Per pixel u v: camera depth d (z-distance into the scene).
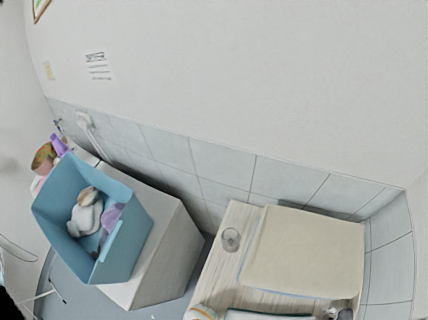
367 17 0.159
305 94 0.287
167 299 0.655
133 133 0.550
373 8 0.144
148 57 0.317
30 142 0.635
